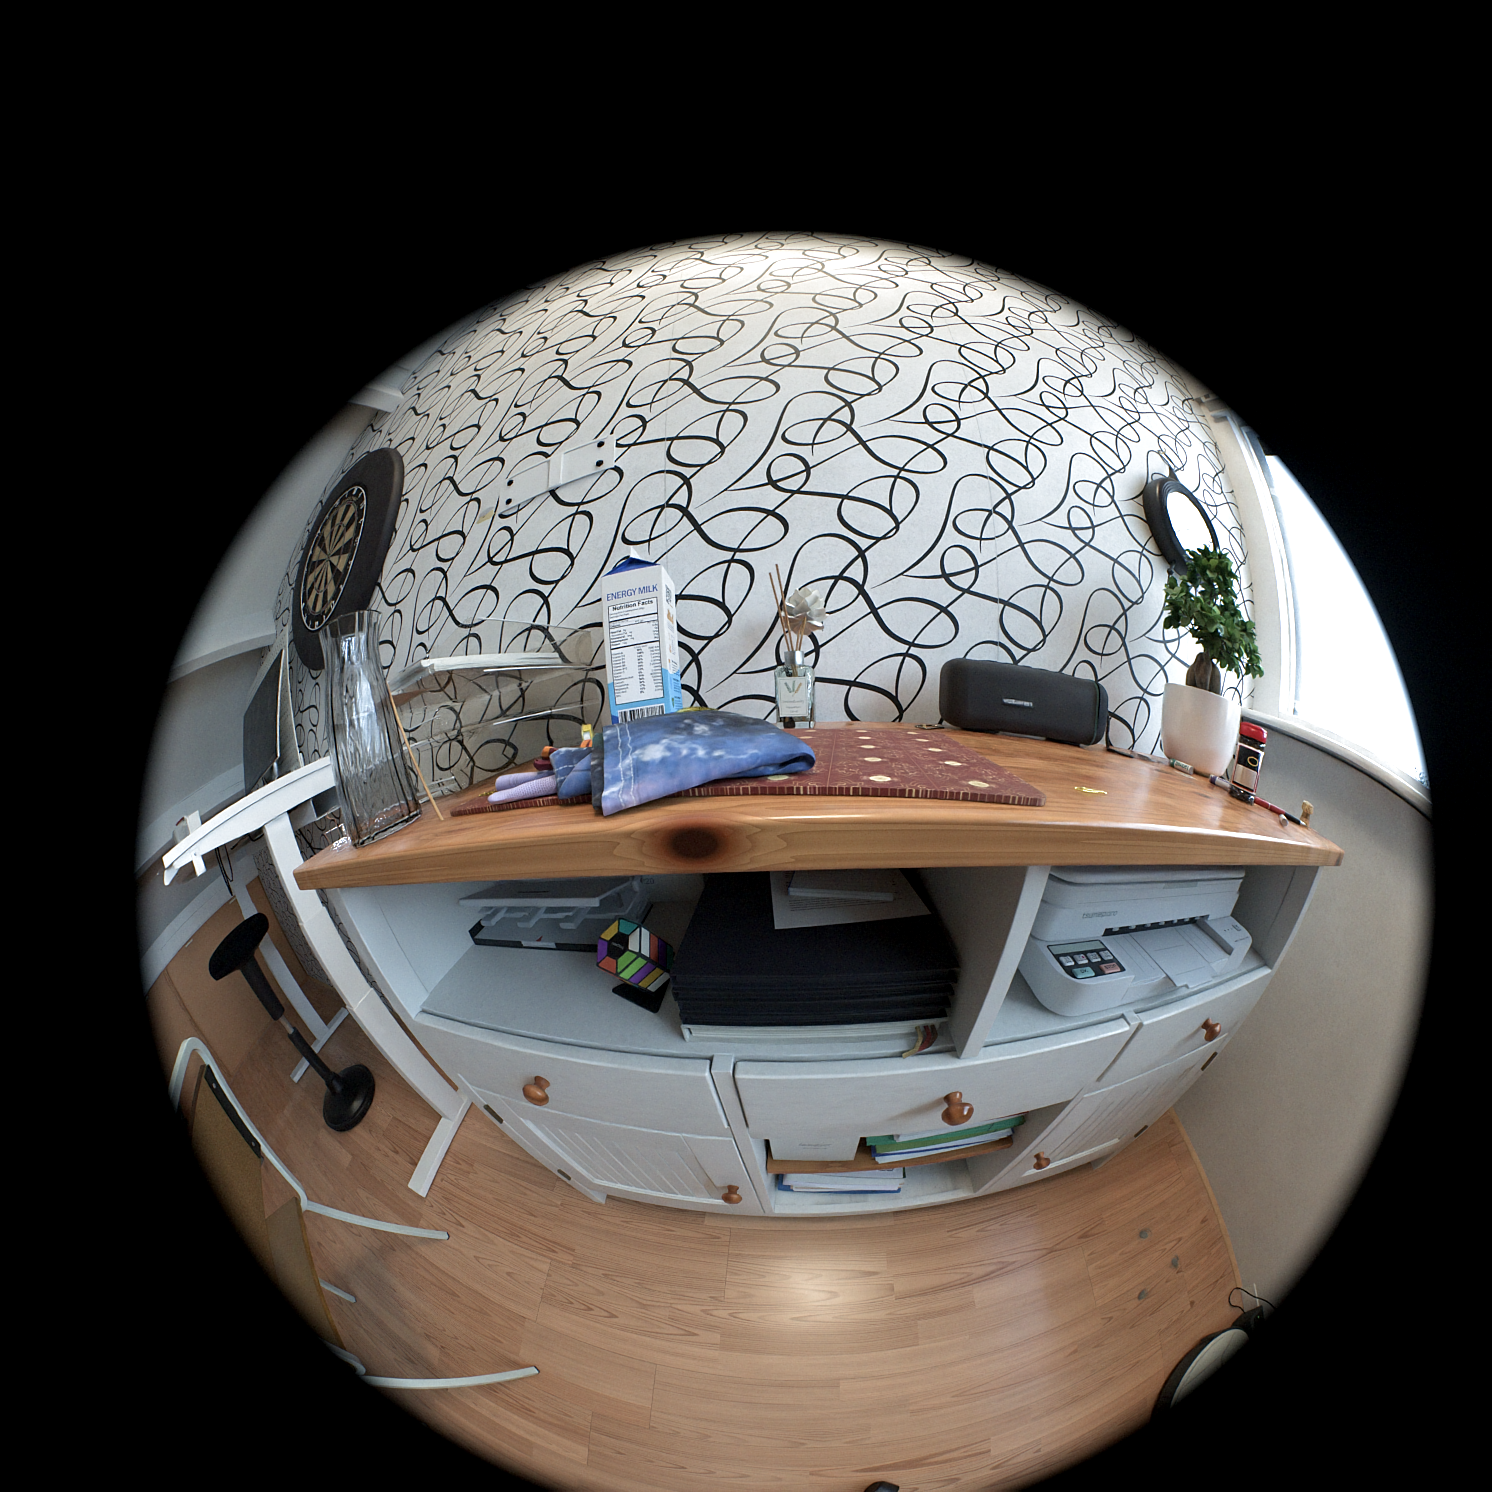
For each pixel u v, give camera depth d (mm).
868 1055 305
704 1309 461
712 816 163
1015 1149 452
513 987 374
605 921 473
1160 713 490
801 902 371
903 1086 295
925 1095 304
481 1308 305
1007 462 300
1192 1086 601
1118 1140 505
